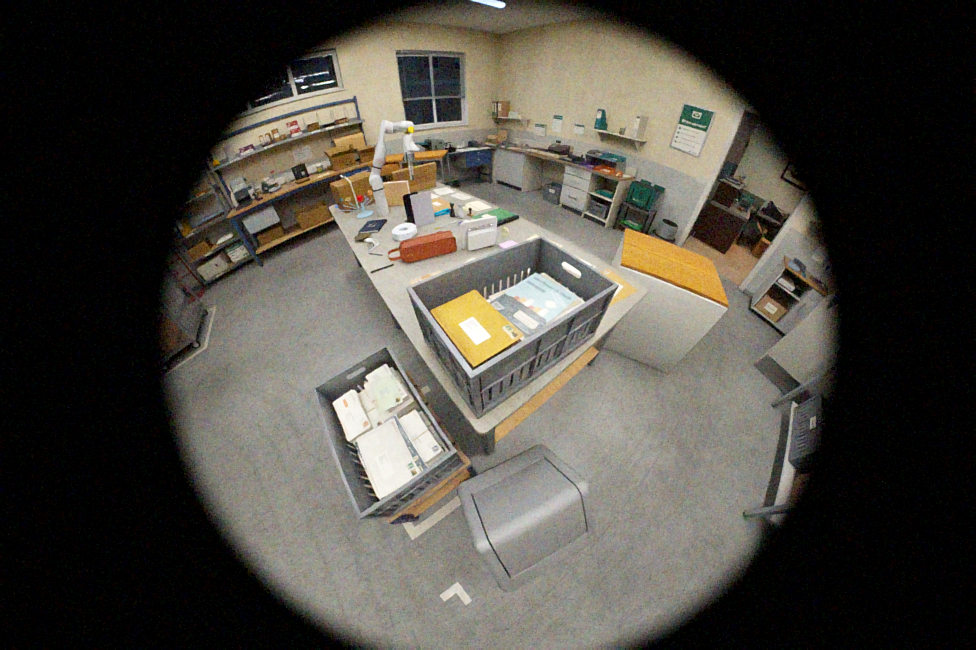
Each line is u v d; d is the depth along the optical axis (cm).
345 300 223.2
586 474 128.2
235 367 165.1
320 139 270.3
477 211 177.6
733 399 155.9
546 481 60.4
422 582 90.1
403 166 270.3
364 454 80.6
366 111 284.5
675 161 248.7
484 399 68.0
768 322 216.5
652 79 203.4
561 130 350.5
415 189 212.8
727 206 294.6
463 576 93.5
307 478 117.7
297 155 262.7
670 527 104.1
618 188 292.3
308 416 144.2
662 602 78.4
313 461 125.1
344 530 102.3
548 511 51.0
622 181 287.2
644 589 84.5
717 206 301.0
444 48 273.8
